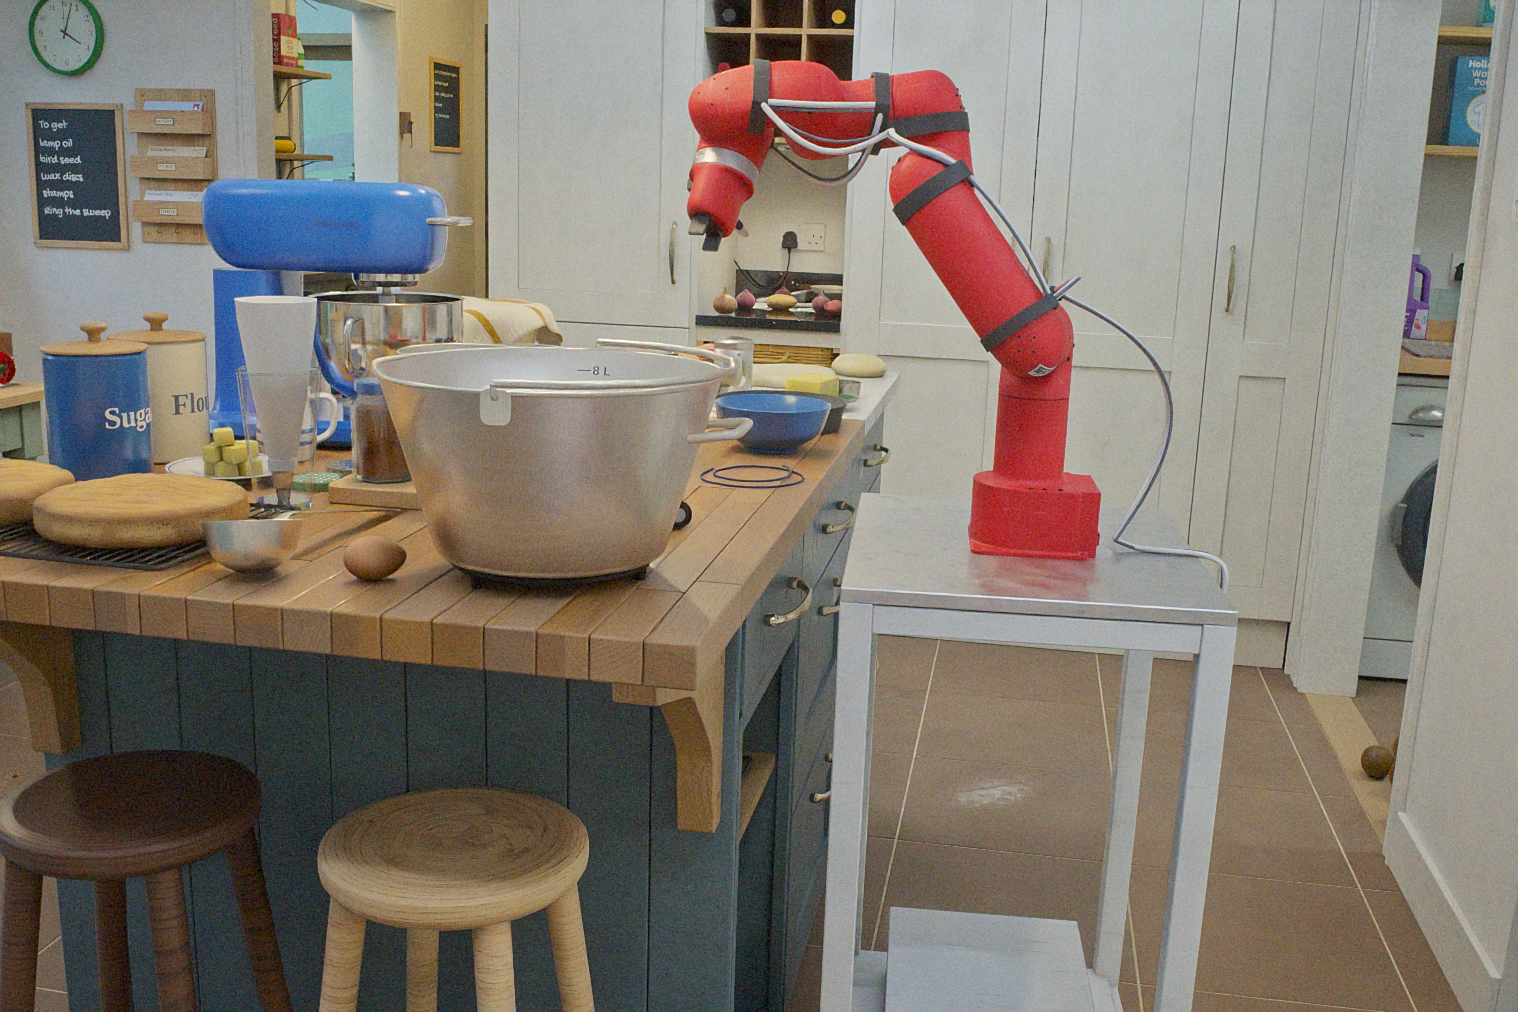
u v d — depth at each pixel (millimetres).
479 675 1552
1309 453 3833
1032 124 3786
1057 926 1916
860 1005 1896
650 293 4079
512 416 1155
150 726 1644
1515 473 2314
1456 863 2456
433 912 1269
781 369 2670
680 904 1567
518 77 4016
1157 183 3767
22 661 1569
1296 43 3632
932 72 1567
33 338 5115
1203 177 3735
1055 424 1598
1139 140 3752
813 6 3946
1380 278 3564
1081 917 2594
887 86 1567
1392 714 3683
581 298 4111
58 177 4954
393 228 1853
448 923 1273
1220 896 2687
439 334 1887
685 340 4082
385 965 1654
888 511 1802
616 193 4036
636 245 4057
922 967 1804
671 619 1202
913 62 3815
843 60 4192
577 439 1170
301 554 1362
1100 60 3728
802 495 1699
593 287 4106
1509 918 2182
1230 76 3671
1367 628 3902
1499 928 2221
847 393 2463
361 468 1588
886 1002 1723
